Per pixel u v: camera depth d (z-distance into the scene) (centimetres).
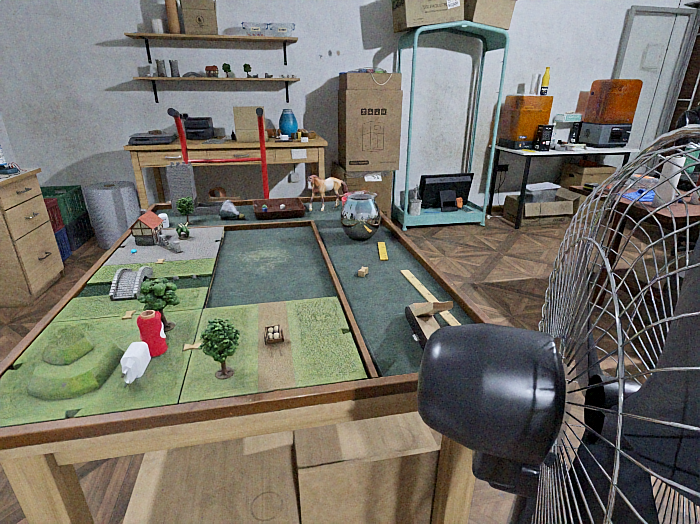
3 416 59.1
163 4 317.9
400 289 101.9
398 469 90.2
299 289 101.7
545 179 446.4
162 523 101.5
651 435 22.2
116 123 343.1
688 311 24.0
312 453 93.3
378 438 97.4
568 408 169.1
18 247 236.2
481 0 321.2
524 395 28.3
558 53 395.3
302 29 343.7
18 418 58.7
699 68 408.7
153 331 69.6
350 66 362.4
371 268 114.0
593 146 403.2
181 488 110.4
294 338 78.0
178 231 128.6
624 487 29.4
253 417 62.8
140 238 124.0
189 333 79.5
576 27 389.1
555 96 411.7
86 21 312.4
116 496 131.8
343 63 360.3
